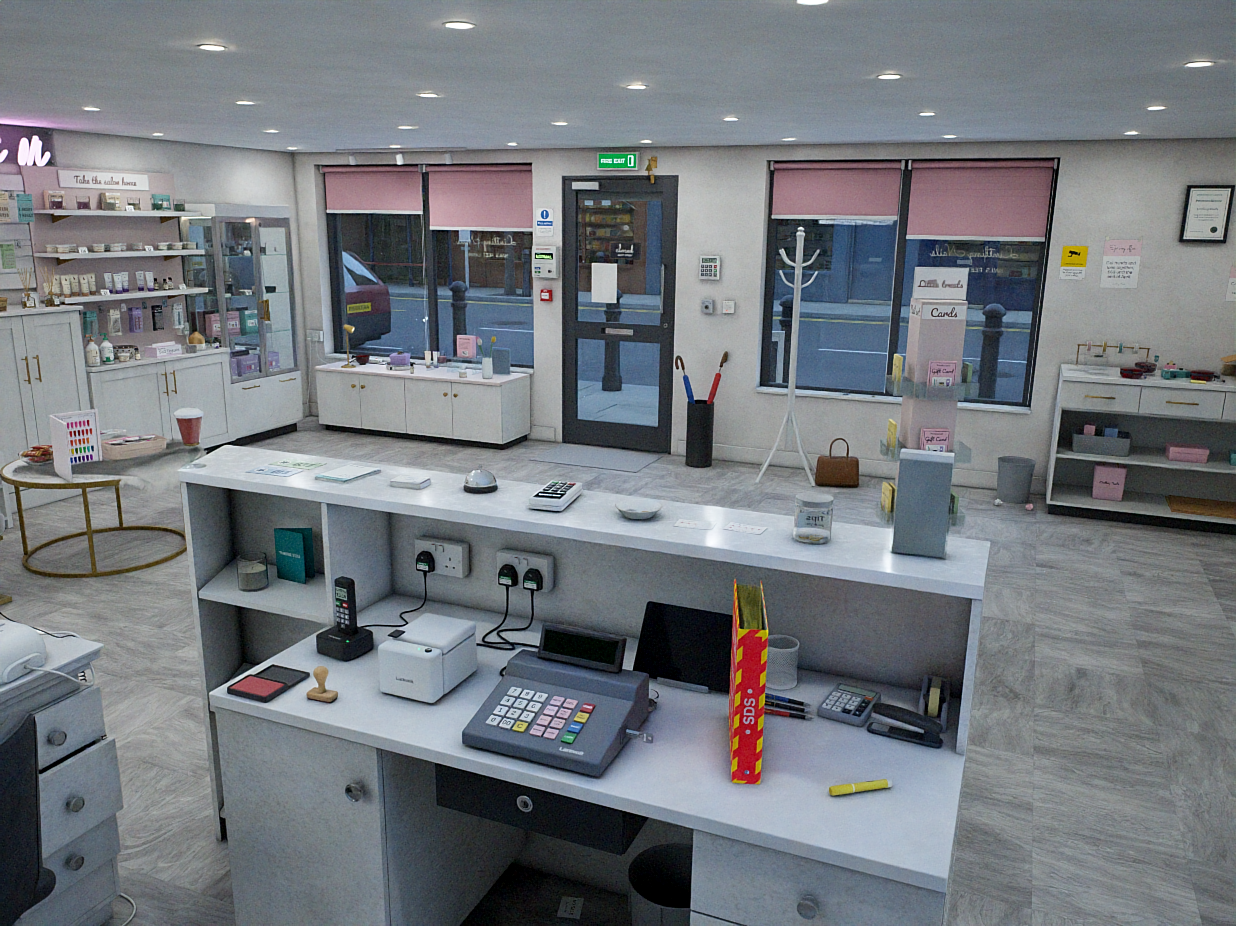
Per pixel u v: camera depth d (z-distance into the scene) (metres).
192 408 2.591
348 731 2.010
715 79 3.719
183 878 2.700
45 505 6.109
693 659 2.207
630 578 2.429
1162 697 3.818
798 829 1.693
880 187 6.725
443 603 2.662
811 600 2.258
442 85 3.997
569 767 1.851
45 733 2.272
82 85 4.155
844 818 1.726
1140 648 4.259
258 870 2.231
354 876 2.115
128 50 3.242
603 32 2.815
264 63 3.481
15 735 1.815
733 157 6.969
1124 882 2.738
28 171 6.195
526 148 7.537
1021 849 2.876
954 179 6.538
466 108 4.828
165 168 7.204
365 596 2.614
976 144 6.349
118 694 3.726
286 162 8.343
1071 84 3.720
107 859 2.475
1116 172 6.082
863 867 1.626
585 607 2.499
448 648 2.130
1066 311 6.363
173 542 5.455
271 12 2.601
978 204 6.512
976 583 1.853
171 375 6.934
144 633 4.270
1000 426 6.676
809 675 2.269
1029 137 5.990
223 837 2.875
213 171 7.622
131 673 3.897
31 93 4.463
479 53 3.205
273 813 2.170
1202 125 5.145
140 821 2.950
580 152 7.402
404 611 2.593
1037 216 6.392
